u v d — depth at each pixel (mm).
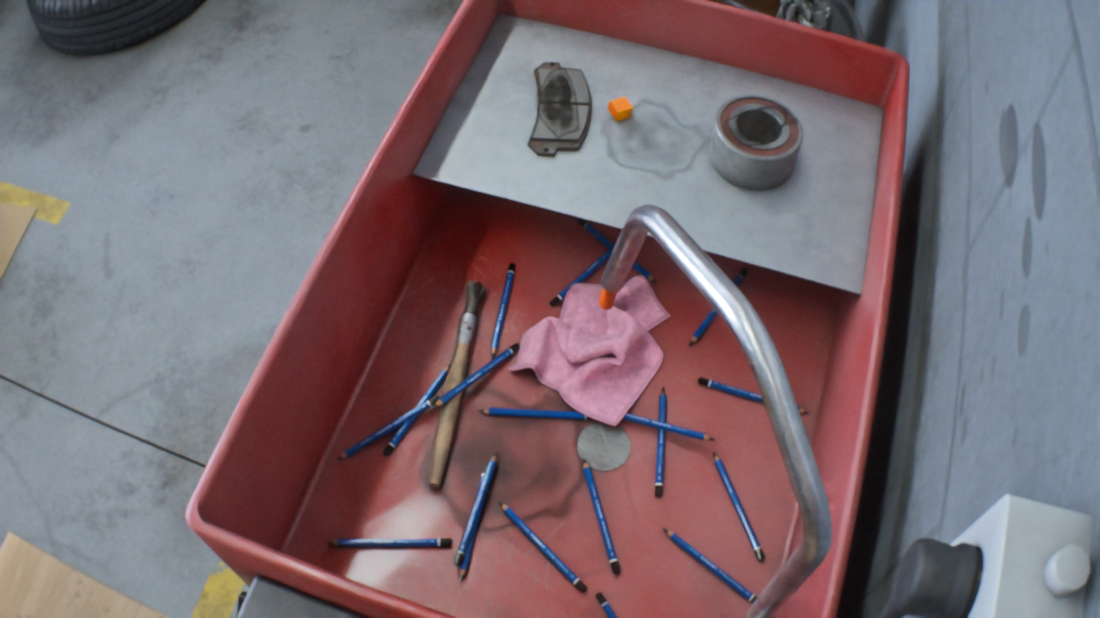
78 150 2158
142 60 2330
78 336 1863
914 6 1302
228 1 2450
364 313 966
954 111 894
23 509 1644
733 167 960
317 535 906
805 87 1062
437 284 1066
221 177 2093
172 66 2310
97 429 1745
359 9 2406
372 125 2171
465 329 1011
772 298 1053
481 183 983
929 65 1090
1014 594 345
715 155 978
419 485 935
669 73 1072
